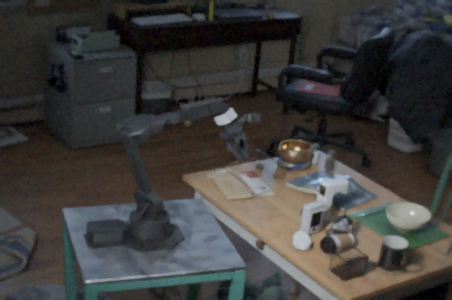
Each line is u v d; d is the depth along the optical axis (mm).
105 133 4897
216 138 5151
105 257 2366
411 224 2582
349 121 5615
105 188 4370
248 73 5946
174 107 5638
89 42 4724
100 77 4699
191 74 5736
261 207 2764
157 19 4911
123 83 4801
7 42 4886
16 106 5074
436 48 4852
